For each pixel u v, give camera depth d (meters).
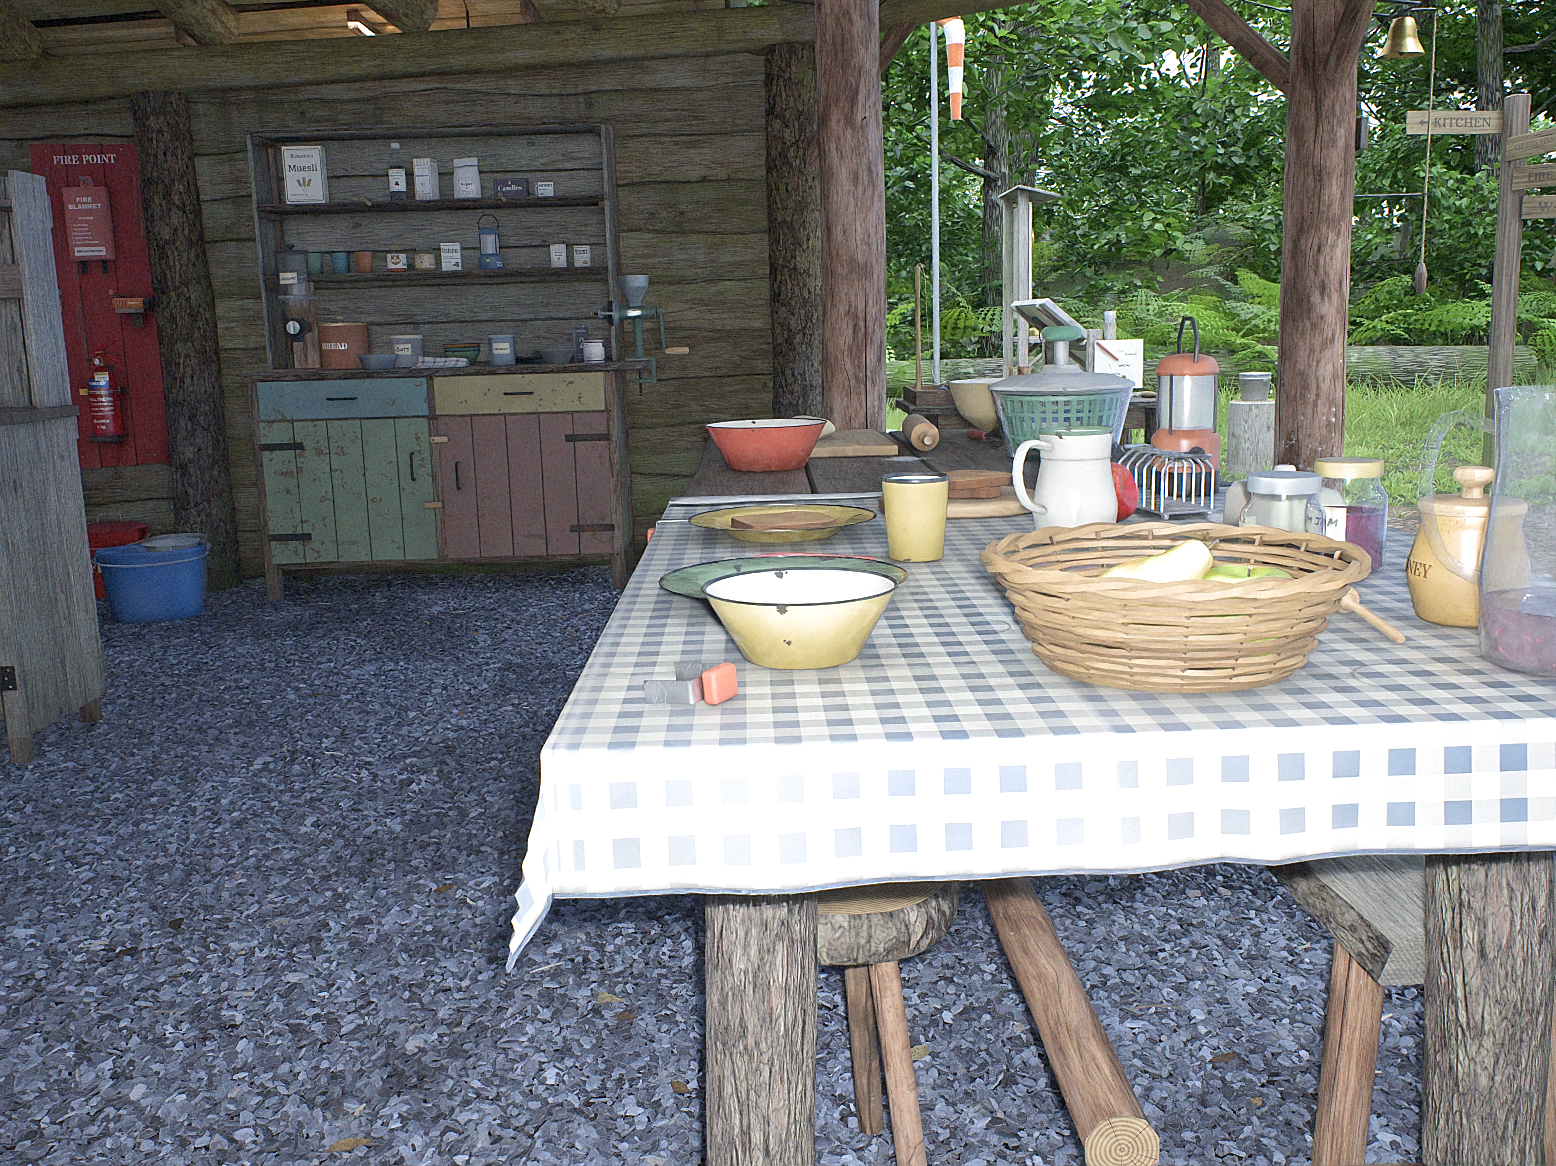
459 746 3.400
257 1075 1.894
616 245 5.487
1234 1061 1.853
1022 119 16.741
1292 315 4.472
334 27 5.738
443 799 2.988
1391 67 18.791
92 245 5.467
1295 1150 1.670
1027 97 17.117
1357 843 0.842
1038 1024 1.377
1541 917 1.095
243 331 5.594
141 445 5.653
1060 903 2.374
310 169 5.300
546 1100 1.804
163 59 5.203
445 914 2.394
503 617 4.883
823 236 4.195
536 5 5.585
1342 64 4.236
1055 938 1.519
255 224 5.280
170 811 2.974
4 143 5.461
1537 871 1.091
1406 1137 1.664
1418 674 0.940
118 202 5.479
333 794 3.043
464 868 2.614
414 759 3.273
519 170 5.466
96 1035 2.017
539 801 0.832
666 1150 1.690
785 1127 1.122
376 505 5.253
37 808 3.019
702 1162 1.671
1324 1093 1.395
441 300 5.551
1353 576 0.888
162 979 2.184
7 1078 1.903
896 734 0.840
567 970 2.171
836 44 4.060
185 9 5.069
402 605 5.180
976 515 1.733
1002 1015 1.983
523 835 2.779
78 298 5.545
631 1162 1.668
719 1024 1.121
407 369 5.180
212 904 2.473
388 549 5.284
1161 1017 1.976
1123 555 1.104
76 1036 2.033
